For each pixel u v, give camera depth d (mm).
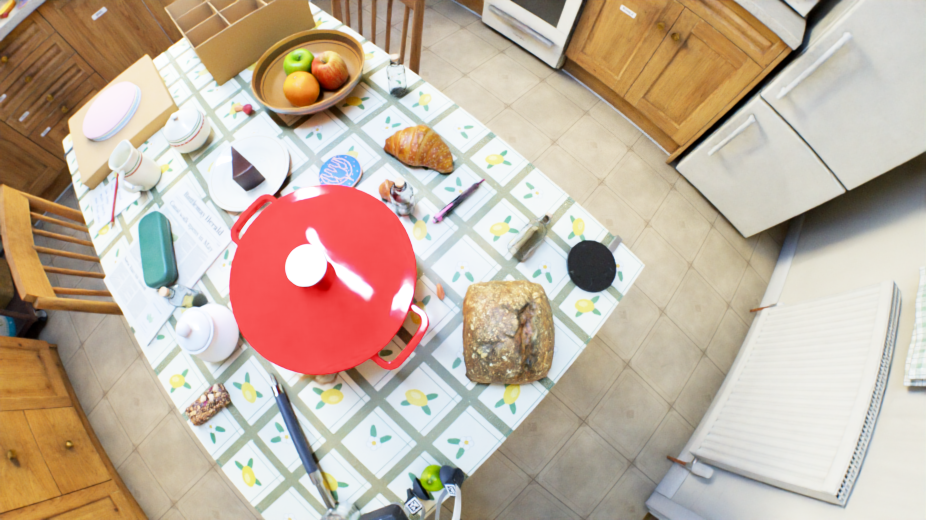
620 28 1259
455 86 1647
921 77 475
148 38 1194
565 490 1099
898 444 427
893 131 634
